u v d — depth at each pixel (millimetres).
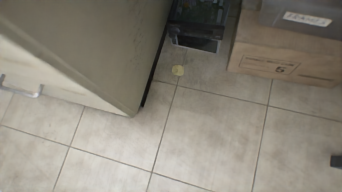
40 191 801
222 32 700
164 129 800
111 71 519
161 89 840
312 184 687
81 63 401
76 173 801
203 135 773
